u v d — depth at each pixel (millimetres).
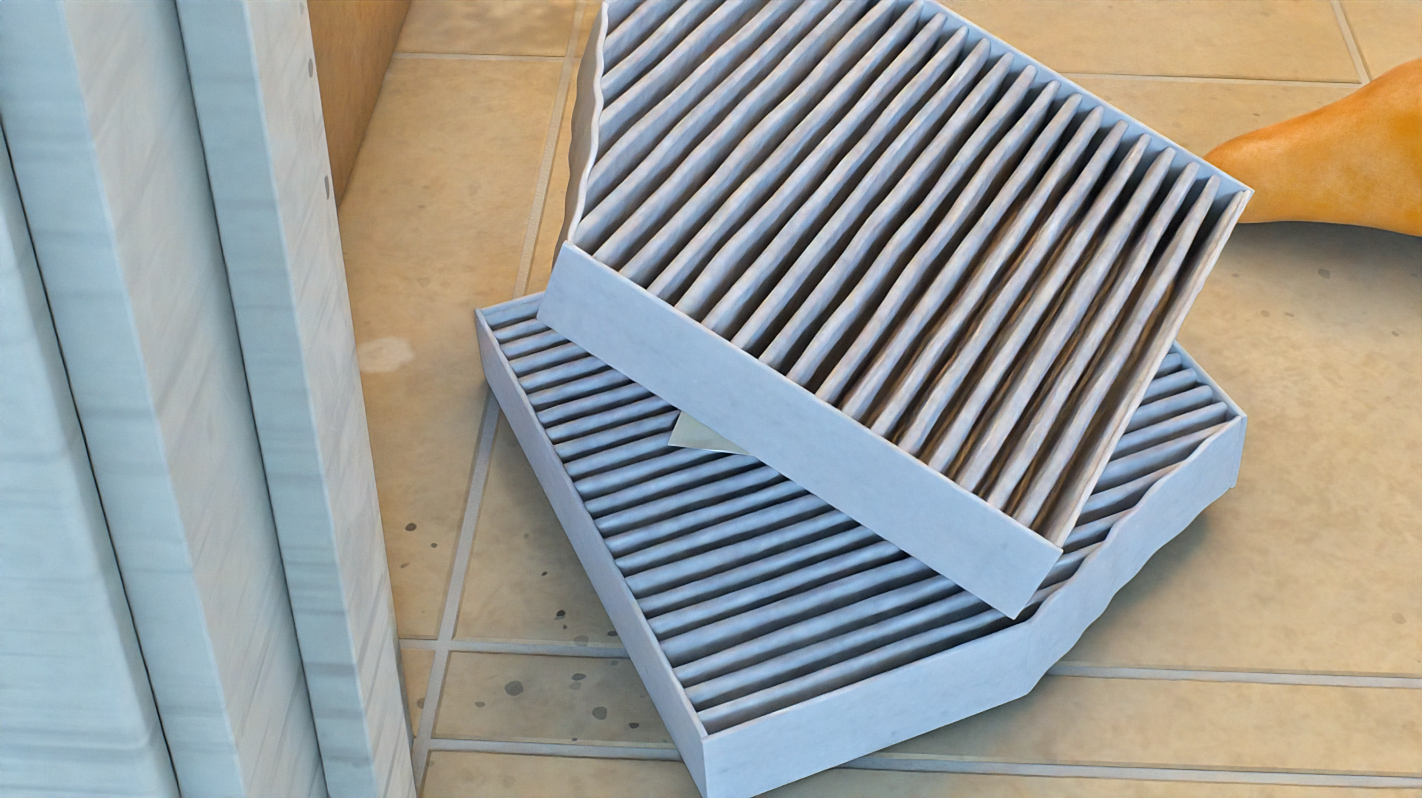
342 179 743
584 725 556
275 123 337
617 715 559
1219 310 703
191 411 335
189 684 358
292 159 349
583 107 581
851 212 577
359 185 760
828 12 659
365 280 714
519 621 586
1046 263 631
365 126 778
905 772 543
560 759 547
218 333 350
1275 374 675
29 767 359
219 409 352
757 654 541
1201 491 600
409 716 542
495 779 541
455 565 605
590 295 532
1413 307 705
